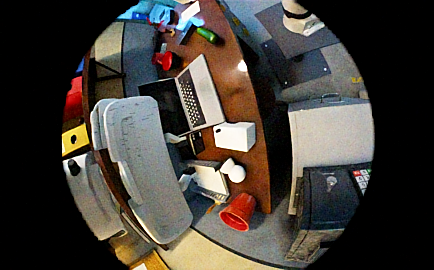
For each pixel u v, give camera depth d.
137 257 0.275
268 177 0.422
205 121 0.508
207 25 0.326
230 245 0.381
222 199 0.601
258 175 0.450
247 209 0.434
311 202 0.192
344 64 0.363
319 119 0.261
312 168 0.307
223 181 0.598
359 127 0.159
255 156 0.430
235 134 0.349
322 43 0.216
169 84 0.512
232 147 0.373
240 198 0.498
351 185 0.141
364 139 0.149
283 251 0.256
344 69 0.384
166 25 0.450
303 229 0.138
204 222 0.572
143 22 0.476
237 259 0.294
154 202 0.104
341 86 0.469
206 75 0.416
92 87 0.266
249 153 0.443
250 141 0.357
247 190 0.518
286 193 0.598
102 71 0.350
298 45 0.297
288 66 0.712
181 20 0.377
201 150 0.578
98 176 0.055
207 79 0.421
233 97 0.401
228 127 0.360
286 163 0.928
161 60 0.499
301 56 0.524
